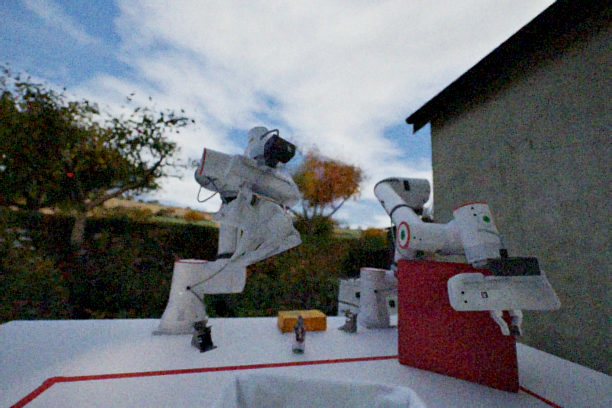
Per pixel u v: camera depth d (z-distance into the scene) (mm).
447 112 2345
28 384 465
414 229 642
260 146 617
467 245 559
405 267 693
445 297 636
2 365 522
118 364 558
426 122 2414
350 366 625
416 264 681
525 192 1599
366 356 691
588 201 1295
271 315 2947
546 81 1548
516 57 1608
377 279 1006
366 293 1012
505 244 1688
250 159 557
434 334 632
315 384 286
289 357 652
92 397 441
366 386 286
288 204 604
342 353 700
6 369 509
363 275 1041
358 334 867
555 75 1503
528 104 1638
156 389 477
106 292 2873
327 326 932
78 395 444
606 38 1293
